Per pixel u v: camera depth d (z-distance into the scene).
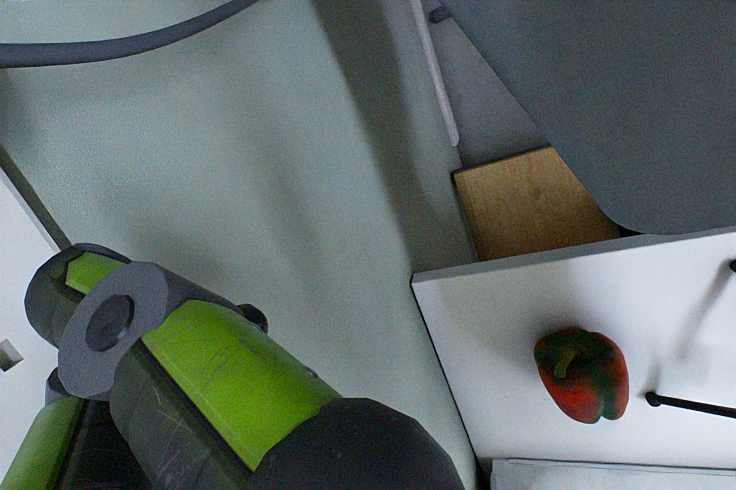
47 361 0.098
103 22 0.146
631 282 0.333
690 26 0.175
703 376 0.350
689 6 0.172
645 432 0.398
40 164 0.115
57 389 0.056
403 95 0.597
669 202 0.209
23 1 0.121
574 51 0.192
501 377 0.426
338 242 0.283
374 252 0.342
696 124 0.190
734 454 0.376
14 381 0.092
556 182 0.769
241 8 0.189
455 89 1.018
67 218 0.119
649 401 0.368
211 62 0.197
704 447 0.383
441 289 0.399
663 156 0.200
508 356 0.410
